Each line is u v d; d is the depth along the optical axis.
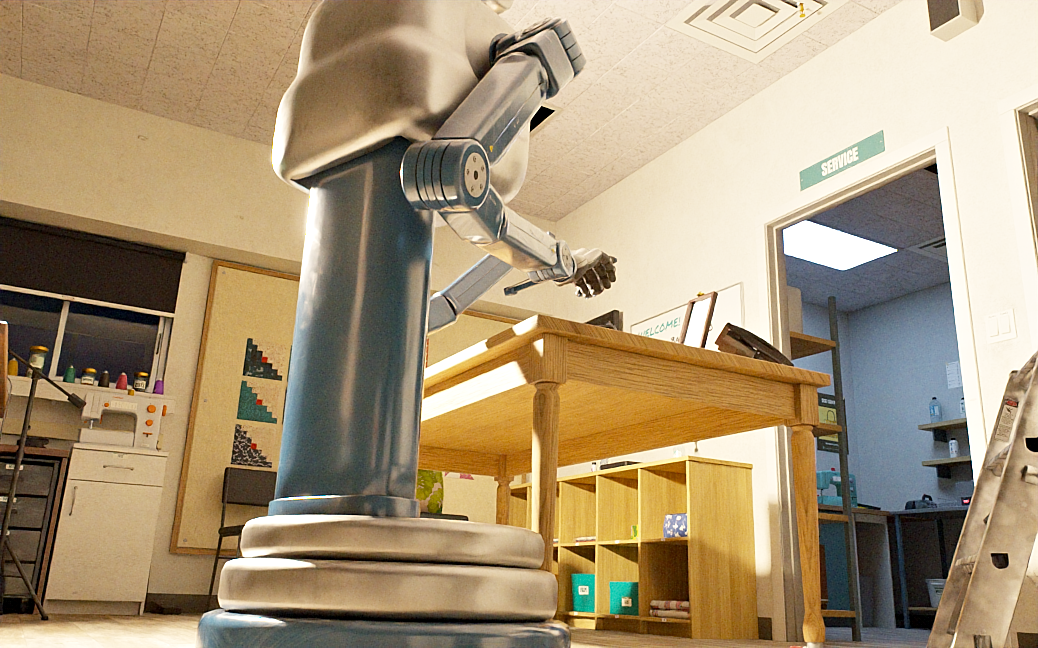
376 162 1.529
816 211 4.291
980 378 3.320
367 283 1.460
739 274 4.614
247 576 1.308
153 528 4.407
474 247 6.080
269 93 4.906
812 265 7.145
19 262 4.839
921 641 4.432
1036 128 3.422
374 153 1.538
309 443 1.441
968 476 6.941
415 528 1.292
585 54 4.451
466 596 1.269
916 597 7.150
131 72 4.750
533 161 5.576
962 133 3.578
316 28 1.670
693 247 4.997
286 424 1.504
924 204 5.987
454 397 2.307
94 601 4.254
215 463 5.087
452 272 5.943
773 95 4.629
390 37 1.513
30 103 4.848
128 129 5.083
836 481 6.888
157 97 4.985
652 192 5.455
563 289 6.214
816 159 4.272
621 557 4.675
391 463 1.364
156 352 5.194
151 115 5.170
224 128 5.303
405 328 1.433
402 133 1.476
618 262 5.653
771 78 4.602
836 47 4.287
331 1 1.672
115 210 4.937
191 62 4.636
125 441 4.486
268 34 4.377
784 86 4.566
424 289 1.483
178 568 4.884
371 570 1.245
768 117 4.633
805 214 4.338
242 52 4.534
